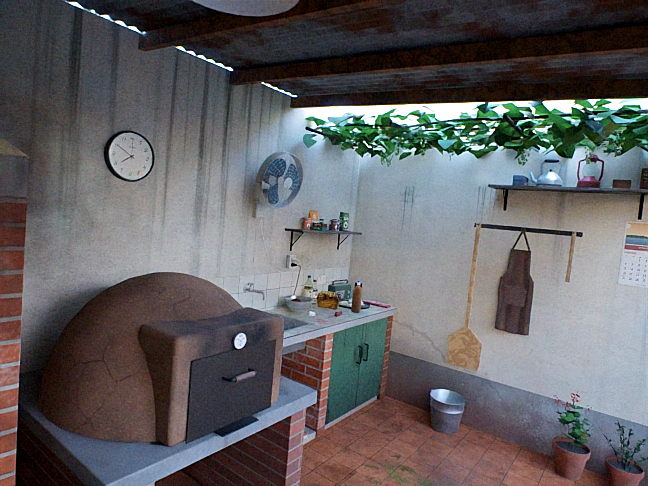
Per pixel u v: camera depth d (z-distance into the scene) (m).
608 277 3.024
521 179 3.201
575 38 1.659
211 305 1.907
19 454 1.858
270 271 3.429
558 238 3.219
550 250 3.251
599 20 1.565
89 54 2.167
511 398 3.411
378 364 3.881
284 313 3.374
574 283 3.152
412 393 3.930
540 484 2.858
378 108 4.167
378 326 3.799
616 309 2.994
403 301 3.992
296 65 2.528
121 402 1.586
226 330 1.720
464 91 2.554
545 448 3.258
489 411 3.514
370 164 4.217
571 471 2.930
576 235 3.143
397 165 4.039
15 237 1.318
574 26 1.660
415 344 3.916
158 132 2.521
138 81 2.389
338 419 3.486
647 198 2.891
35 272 2.080
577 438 2.899
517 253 3.343
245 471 2.312
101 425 1.577
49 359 1.798
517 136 2.842
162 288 1.876
